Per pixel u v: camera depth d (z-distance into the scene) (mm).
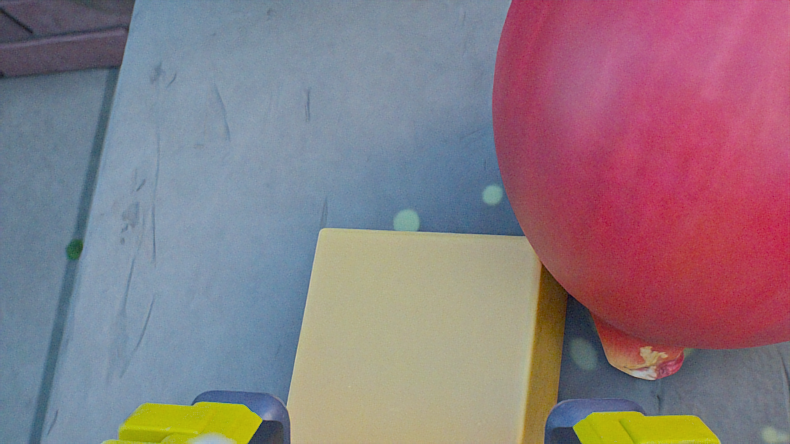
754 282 109
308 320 157
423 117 192
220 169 207
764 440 149
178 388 192
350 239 160
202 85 217
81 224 954
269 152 204
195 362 192
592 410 117
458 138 188
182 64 222
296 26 213
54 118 1018
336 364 153
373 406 148
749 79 97
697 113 100
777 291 109
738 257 106
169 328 198
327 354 154
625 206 109
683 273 111
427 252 154
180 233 205
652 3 102
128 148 219
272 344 187
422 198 186
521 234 176
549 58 113
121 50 964
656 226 108
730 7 98
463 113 189
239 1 222
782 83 97
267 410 118
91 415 197
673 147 102
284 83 209
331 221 192
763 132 98
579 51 108
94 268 211
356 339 153
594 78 107
